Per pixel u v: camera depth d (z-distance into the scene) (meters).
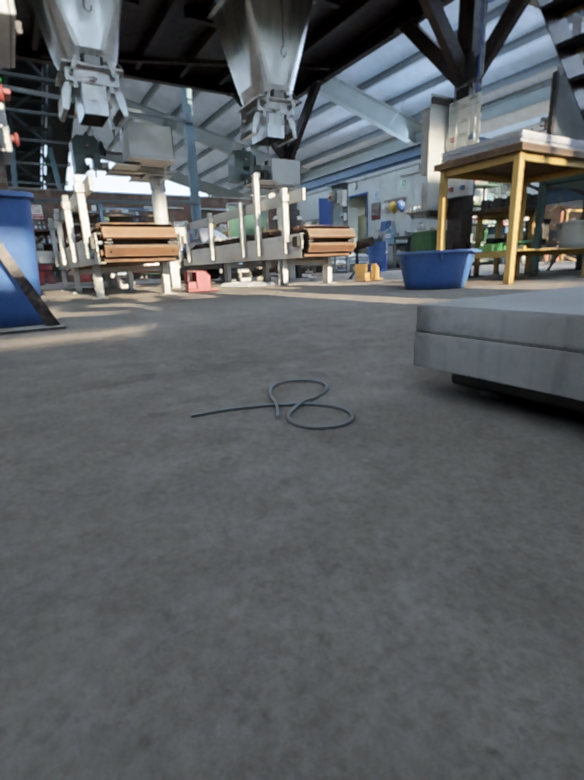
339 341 0.953
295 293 2.712
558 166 2.940
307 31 4.284
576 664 0.180
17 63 9.726
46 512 0.312
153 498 0.324
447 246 3.919
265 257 3.931
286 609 0.214
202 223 5.035
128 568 0.249
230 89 5.383
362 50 4.556
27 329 1.341
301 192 3.305
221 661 0.187
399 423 0.454
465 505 0.298
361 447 0.399
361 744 0.153
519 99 12.556
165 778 0.146
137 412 0.526
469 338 0.476
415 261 2.500
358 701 0.168
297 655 0.189
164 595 0.227
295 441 0.419
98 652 0.195
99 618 0.214
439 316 0.503
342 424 0.451
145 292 3.703
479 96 3.400
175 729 0.161
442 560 0.244
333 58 4.845
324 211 12.894
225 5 3.650
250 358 0.813
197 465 0.376
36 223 12.072
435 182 3.758
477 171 2.980
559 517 0.280
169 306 2.109
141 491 0.336
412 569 0.238
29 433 0.471
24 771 0.150
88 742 0.158
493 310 0.447
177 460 0.388
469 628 0.199
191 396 0.584
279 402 0.542
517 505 0.295
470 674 0.177
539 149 2.485
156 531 0.283
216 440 0.429
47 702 0.173
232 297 2.583
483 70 3.442
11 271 1.329
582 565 0.236
